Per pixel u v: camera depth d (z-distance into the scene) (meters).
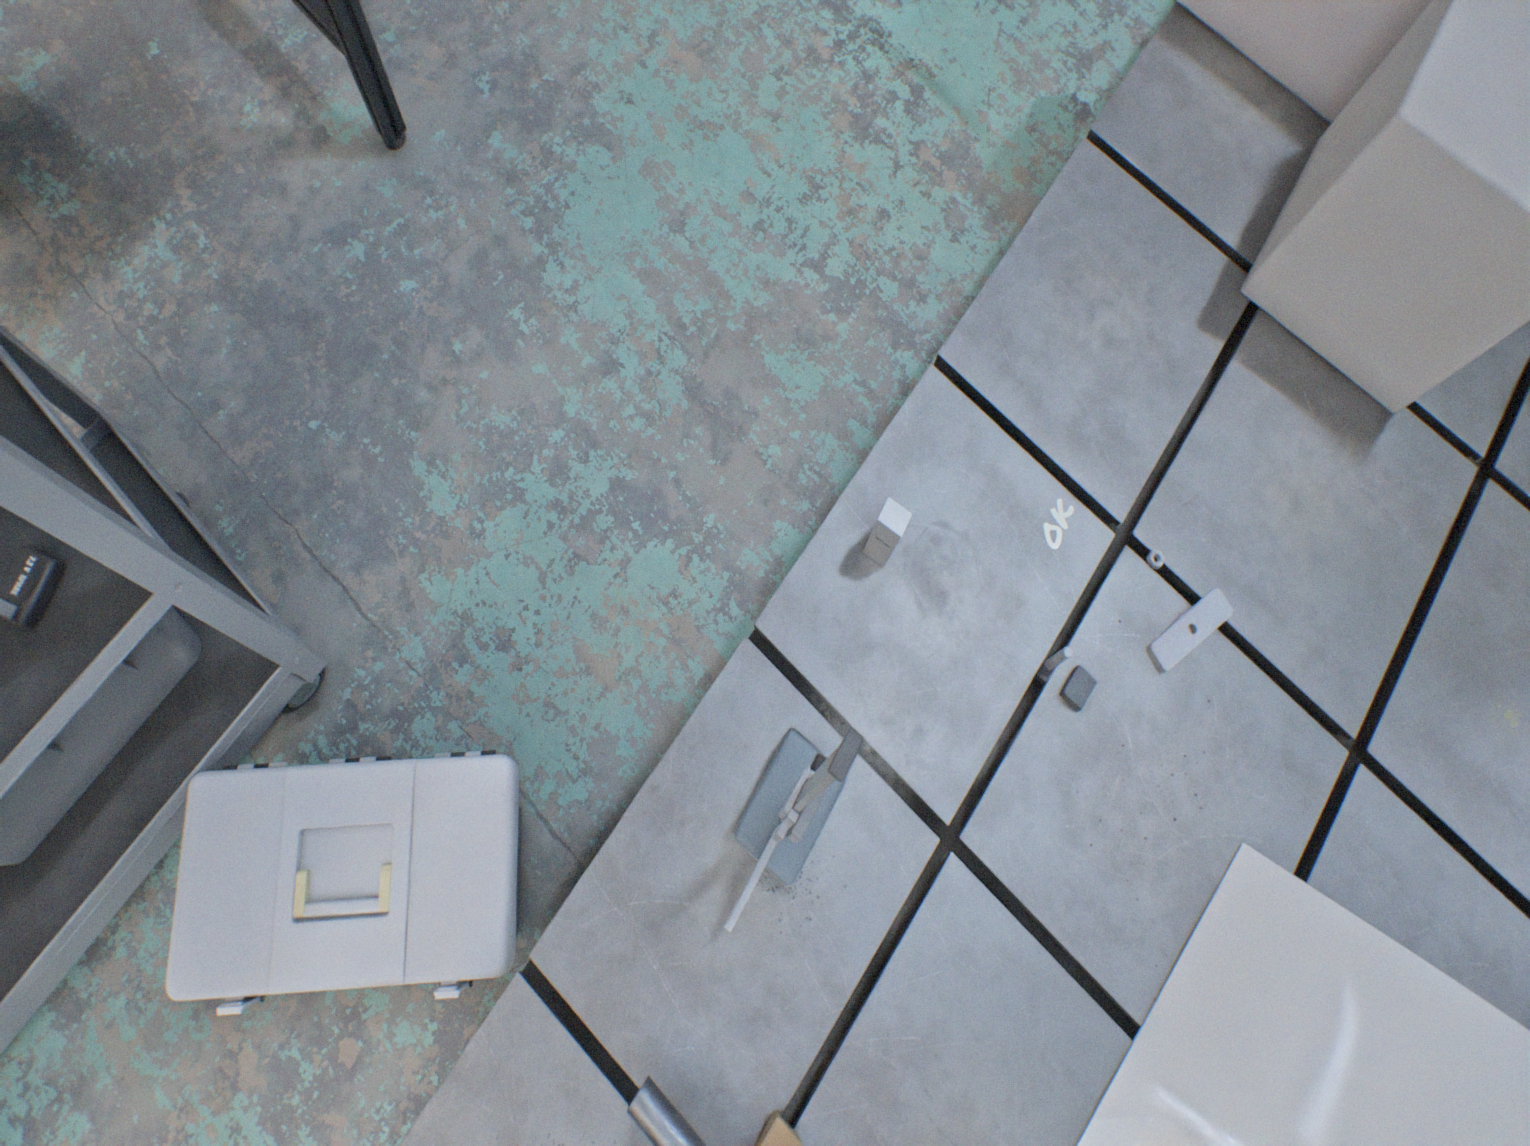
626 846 1.015
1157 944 1.015
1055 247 1.256
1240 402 1.204
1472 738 1.096
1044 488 1.157
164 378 1.572
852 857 1.024
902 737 1.063
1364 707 1.100
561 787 1.420
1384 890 1.043
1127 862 1.037
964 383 1.203
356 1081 1.297
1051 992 0.996
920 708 1.073
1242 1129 0.894
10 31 1.749
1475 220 0.982
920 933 1.005
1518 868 1.057
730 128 1.771
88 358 1.575
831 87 1.809
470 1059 0.950
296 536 1.508
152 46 1.756
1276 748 1.081
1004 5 1.888
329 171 1.700
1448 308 1.065
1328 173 1.122
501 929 1.143
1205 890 1.033
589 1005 0.969
